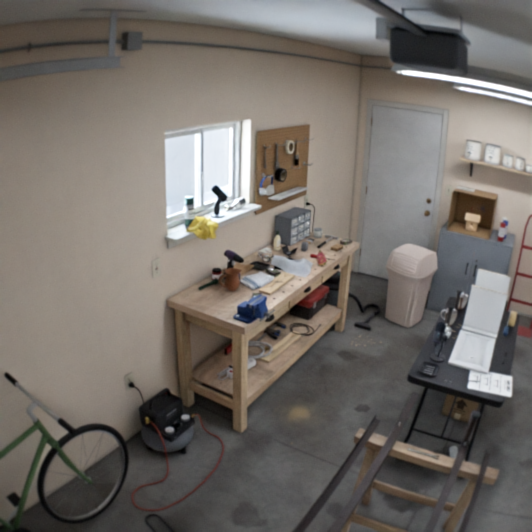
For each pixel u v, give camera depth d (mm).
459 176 4699
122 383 2796
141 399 2988
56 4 1403
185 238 2883
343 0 1663
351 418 3247
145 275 2787
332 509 2449
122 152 2400
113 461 2722
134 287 2726
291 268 3451
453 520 1828
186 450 2893
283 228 3960
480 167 4536
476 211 4659
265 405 3378
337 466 2795
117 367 2731
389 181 5164
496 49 2306
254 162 3528
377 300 5046
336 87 4467
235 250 3584
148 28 2285
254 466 2789
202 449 2912
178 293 3081
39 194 2003
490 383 2400
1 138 1730
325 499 1715
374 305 4878
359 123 5133
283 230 3966
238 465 2792
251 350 3628
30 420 2175
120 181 2441
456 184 4746
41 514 2152
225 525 2320
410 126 4823
